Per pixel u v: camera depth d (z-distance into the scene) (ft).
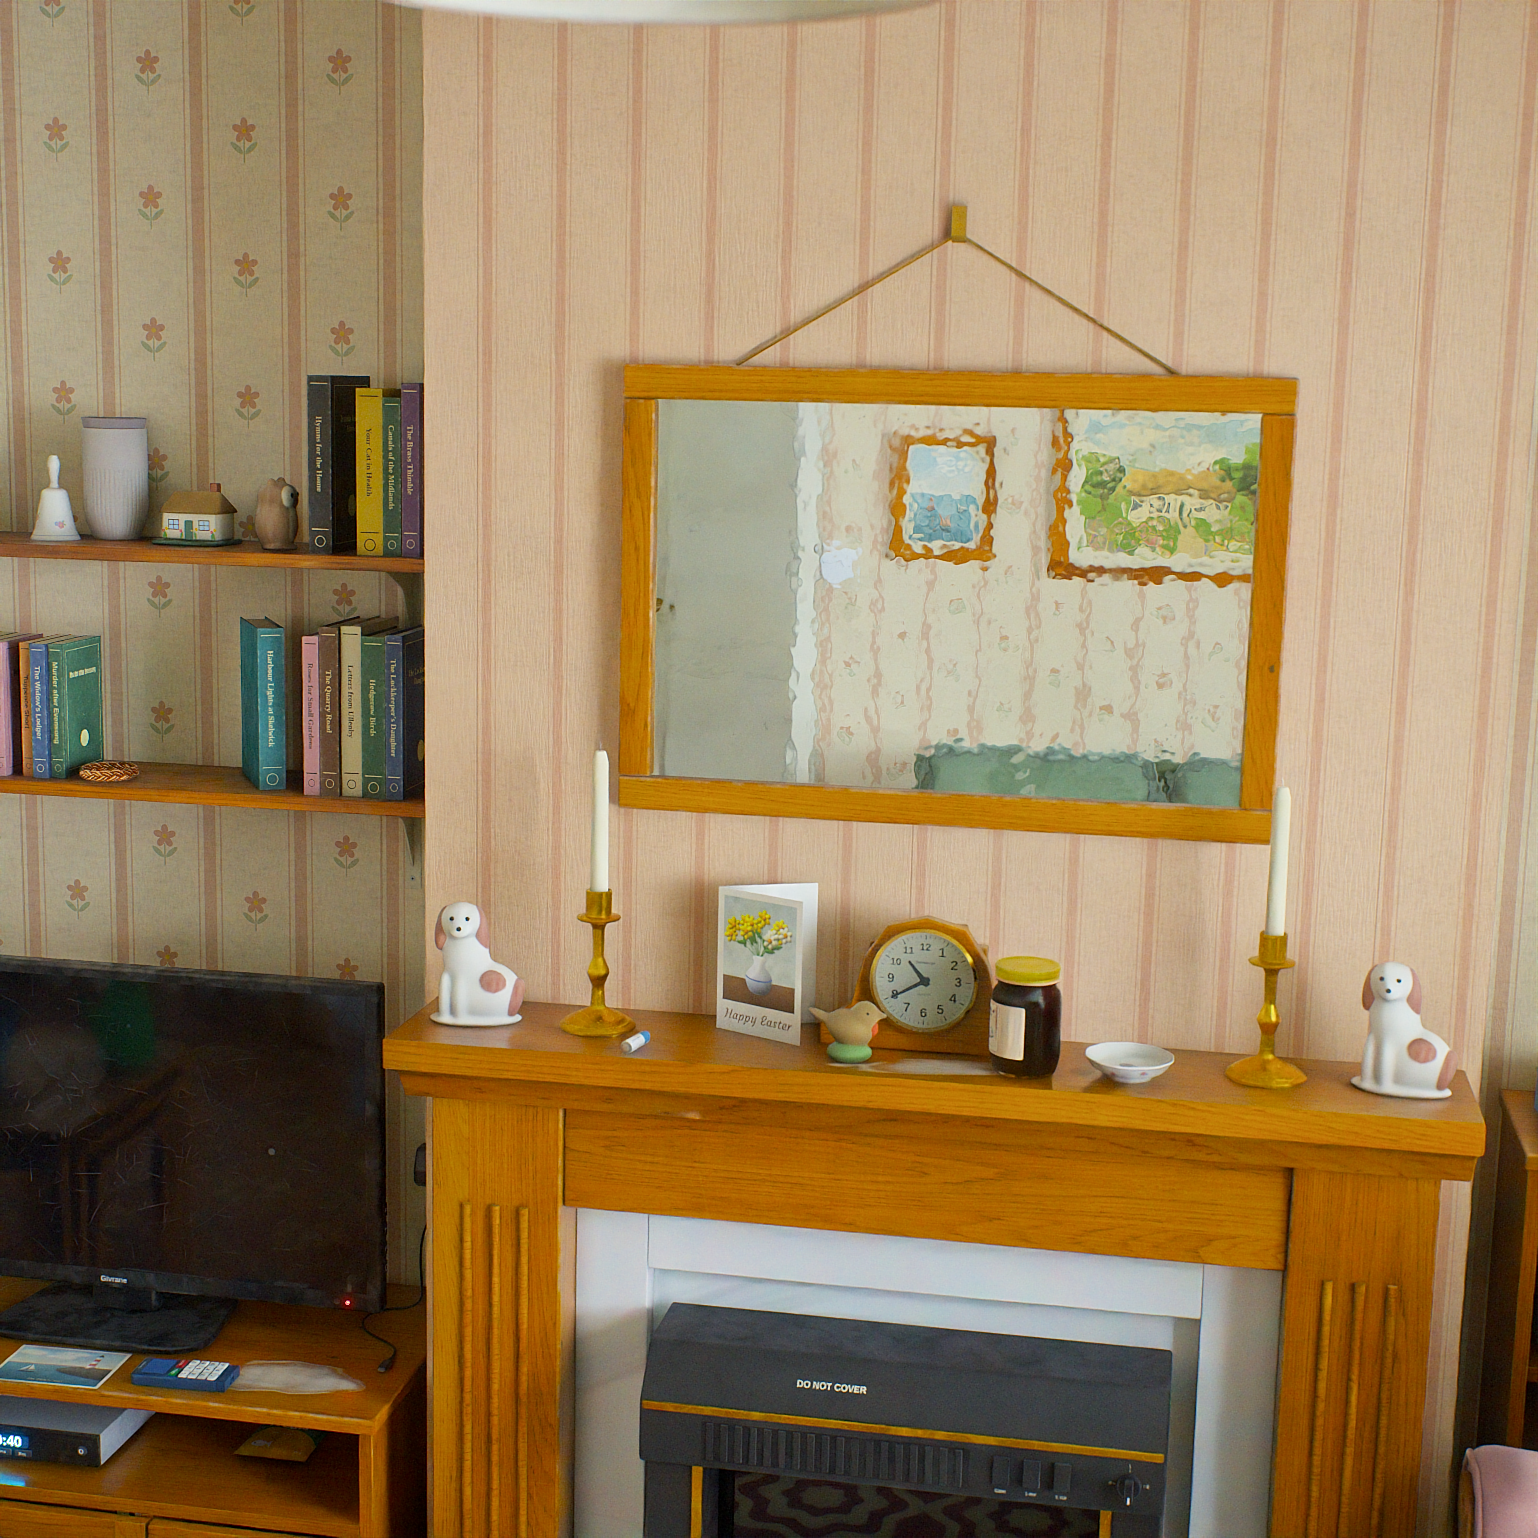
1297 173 8.258
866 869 8.965
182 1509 9.548
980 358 8.570
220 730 10.434
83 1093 9.946
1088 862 8.799
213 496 9.893
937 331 8.584
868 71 8.479
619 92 8.660
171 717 10.469
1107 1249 8.675
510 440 8.954
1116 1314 9.027
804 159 8.573
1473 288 8.210
